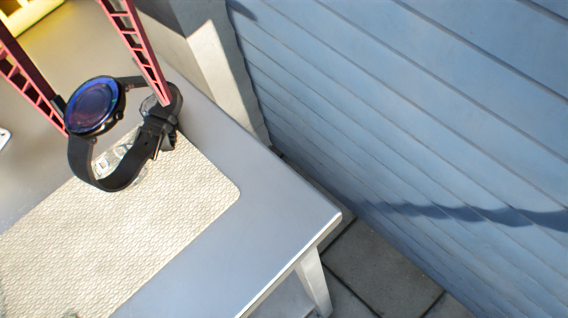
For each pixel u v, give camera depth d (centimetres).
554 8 40.2
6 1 77.7
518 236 72.5
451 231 90.0
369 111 79.9
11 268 56.9
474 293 105.9
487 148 62.1
